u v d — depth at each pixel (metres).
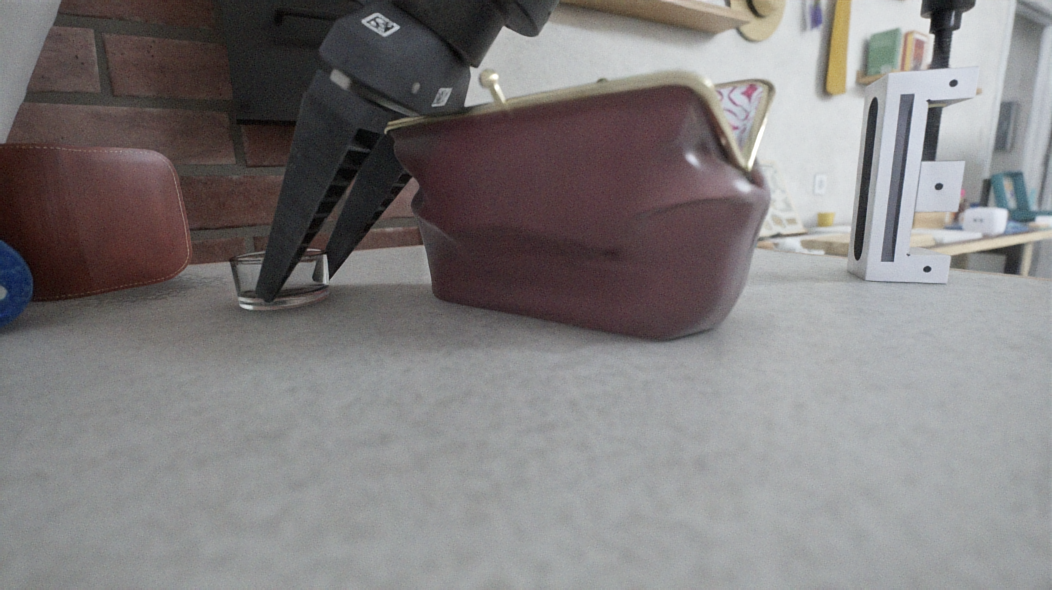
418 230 0.664
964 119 2.807
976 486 0.111
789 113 2.015
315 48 0.522
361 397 0.169
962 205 2.333
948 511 0.103
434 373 0.190
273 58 0.505
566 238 0.220
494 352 0.213
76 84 0.469
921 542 0.094
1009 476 0.115
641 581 0.087
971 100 2.811
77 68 0.467
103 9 0.470
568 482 0.117
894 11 2.271
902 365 0.186
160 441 0.142
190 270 0.485
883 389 0.165
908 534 0.097
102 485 0.120
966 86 0.307
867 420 0.144
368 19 0.227
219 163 0.539
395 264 0.483
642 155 0.190
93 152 0.362
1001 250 1.943
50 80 0.460
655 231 0.208
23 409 0.167
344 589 0.087
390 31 0.228
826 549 0.093
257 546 0.098
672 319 0.217
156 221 0.403
